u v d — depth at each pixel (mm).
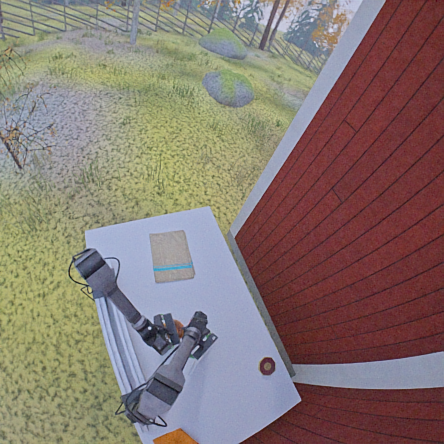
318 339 1243
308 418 802
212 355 870
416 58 496
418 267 667
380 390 713
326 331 1174
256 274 1830
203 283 1058
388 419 502
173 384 443
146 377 731
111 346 730
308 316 1311
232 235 2110
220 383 804
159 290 967
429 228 615
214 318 973
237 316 1012
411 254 692
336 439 552
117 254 993
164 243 1108
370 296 887
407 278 713
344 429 589
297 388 1227
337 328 1092
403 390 606
